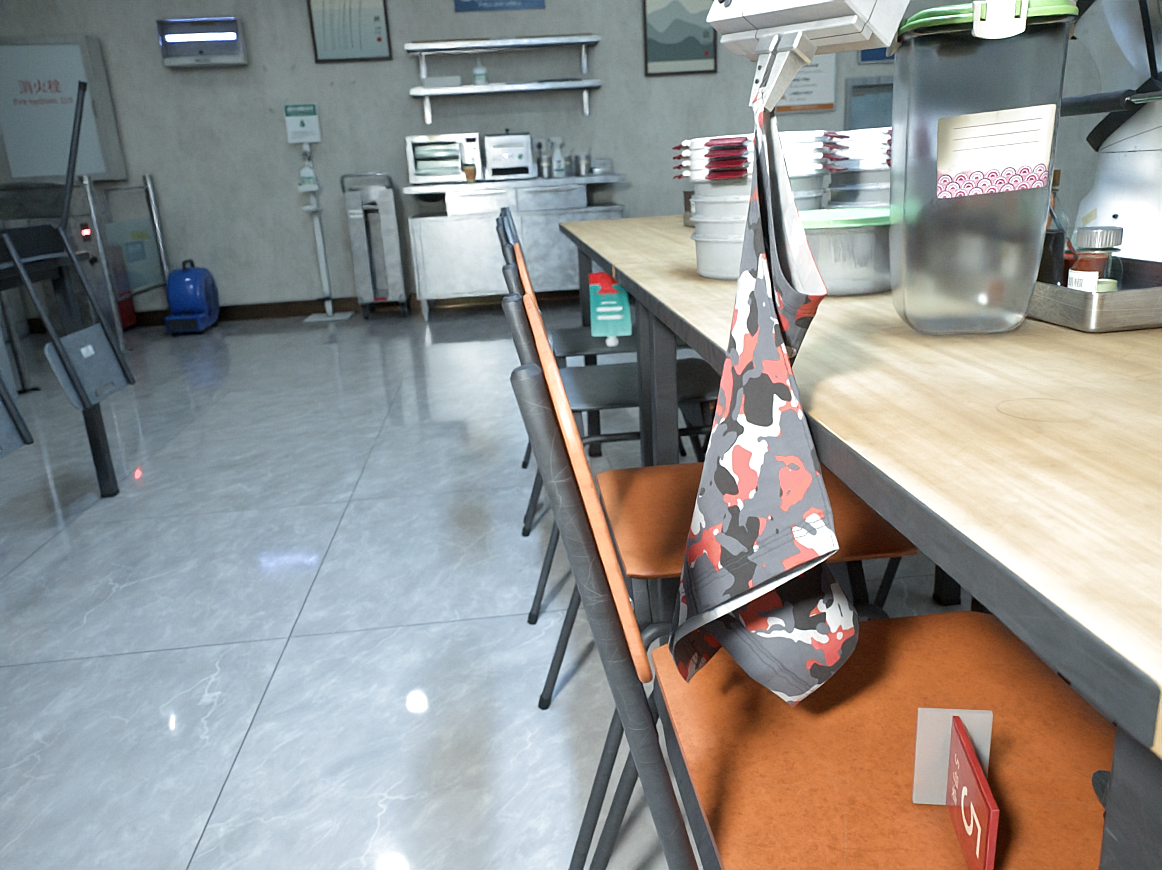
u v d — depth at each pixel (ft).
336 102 19.414
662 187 20.618
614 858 3.973
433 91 18.751
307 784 4.579
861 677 2.670
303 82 19.238
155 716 5.251
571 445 1.420
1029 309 2.733
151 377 14.776
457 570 6.934
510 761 4.660
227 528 8.063
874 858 1.986
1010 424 1.735
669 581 5.191
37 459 10.526
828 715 2.504
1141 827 1.181
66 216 8.012
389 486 8.911
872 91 21.031
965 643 2.814
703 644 2.321
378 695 5.323
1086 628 1.006
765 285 1.856
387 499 8.554
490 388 12.708
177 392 13.579
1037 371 2.119
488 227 18.346
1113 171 3.493
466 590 6.593
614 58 19.721
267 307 20.466
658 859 3.953
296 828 4.274
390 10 19.008
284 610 6.452
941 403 1.902
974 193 2.364
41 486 9.538
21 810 4.524
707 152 3.837
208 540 7.814
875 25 1.699
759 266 1.868
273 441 10.704
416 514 8.131
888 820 2.100
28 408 13.091
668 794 1.763
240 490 9.048
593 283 7.614
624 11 19.470
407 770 4.639
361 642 5.942
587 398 6.046
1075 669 1.022
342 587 6.761
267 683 5.523
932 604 6.010
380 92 19.444
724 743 2.410
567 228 8.050
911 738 2.390
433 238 18.299
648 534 3.785
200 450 10.509
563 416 1.427
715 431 2.025
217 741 4.979
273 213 19.935
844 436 1.720
